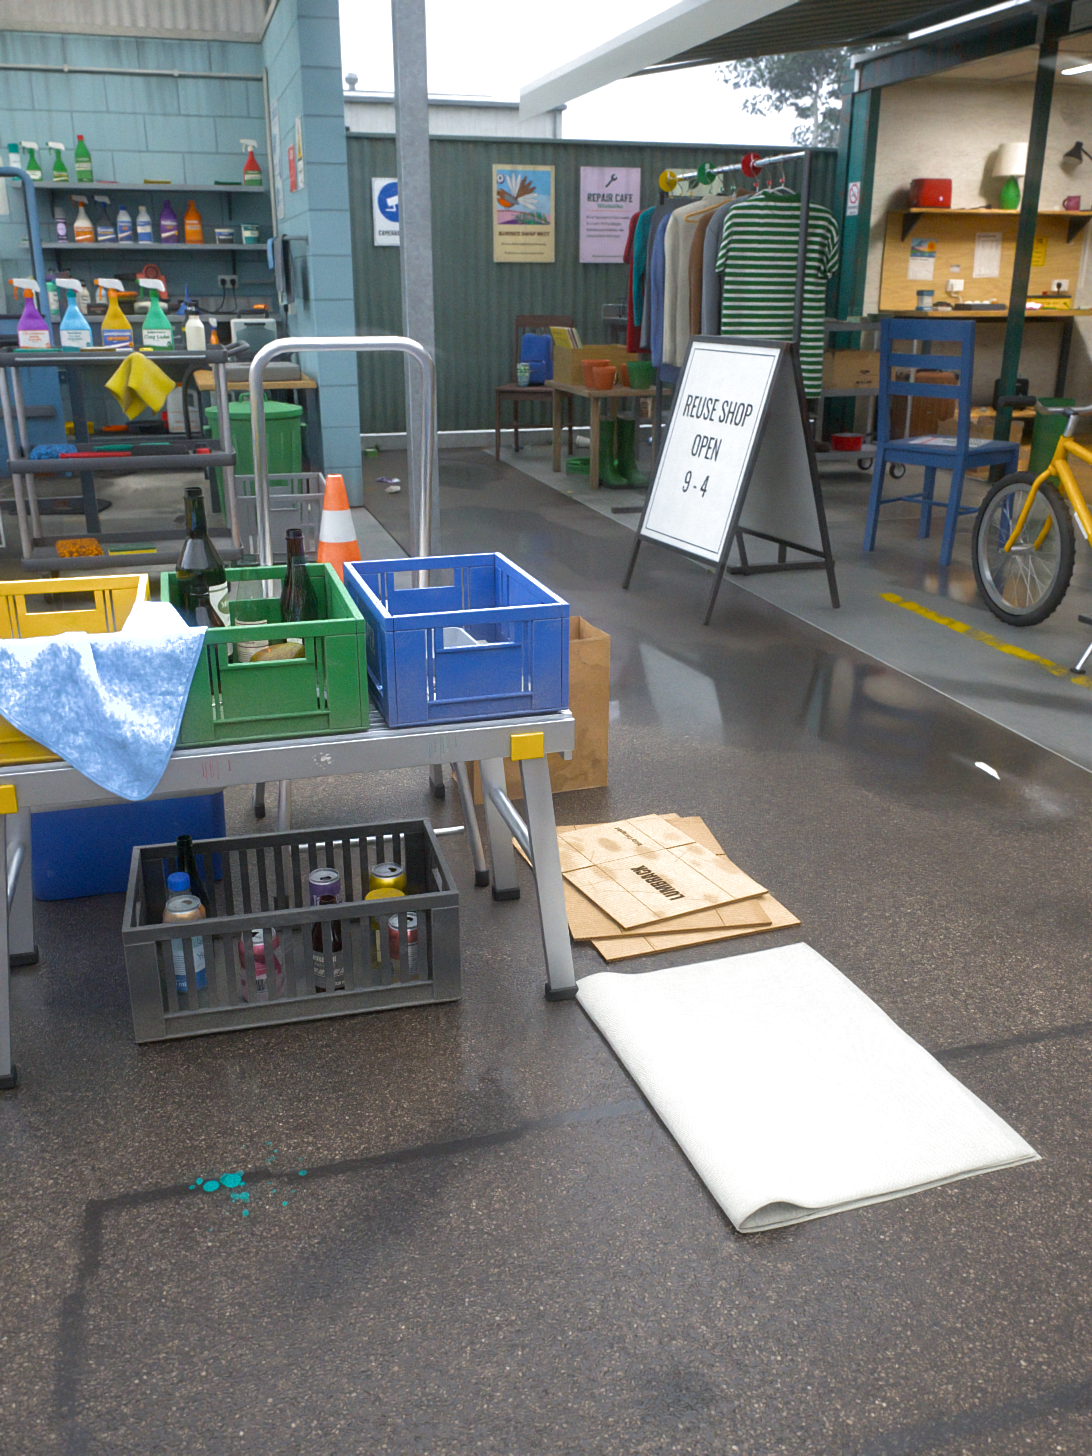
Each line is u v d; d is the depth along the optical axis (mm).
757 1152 1627
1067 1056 1864
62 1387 1306
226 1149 1663
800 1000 1996
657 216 5474
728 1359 1341
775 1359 1341
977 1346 1357
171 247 7308
